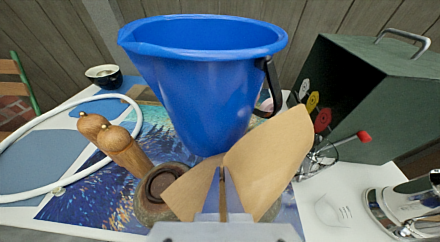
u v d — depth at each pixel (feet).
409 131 0.847
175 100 0.696
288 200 0.934
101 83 1.605
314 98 1.209
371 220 0.877
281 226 0.320
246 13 1.533
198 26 1.051
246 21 0.970
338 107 1.641
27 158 1.077
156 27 0.873
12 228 2.542
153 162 1.090
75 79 2.488
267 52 0.515
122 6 1.610
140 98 1.593
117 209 0.856
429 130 0.824
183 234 0.291
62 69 2.358
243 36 1.036
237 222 0.354
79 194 0.907
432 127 0.805
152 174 0.768
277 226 0.320
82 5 1.646
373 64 0.700
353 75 1.359
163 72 0.584
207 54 0.447
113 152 0.744
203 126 0.809
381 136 0.904
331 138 0.972
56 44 2.041
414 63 0.736
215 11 1.550
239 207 0.418
